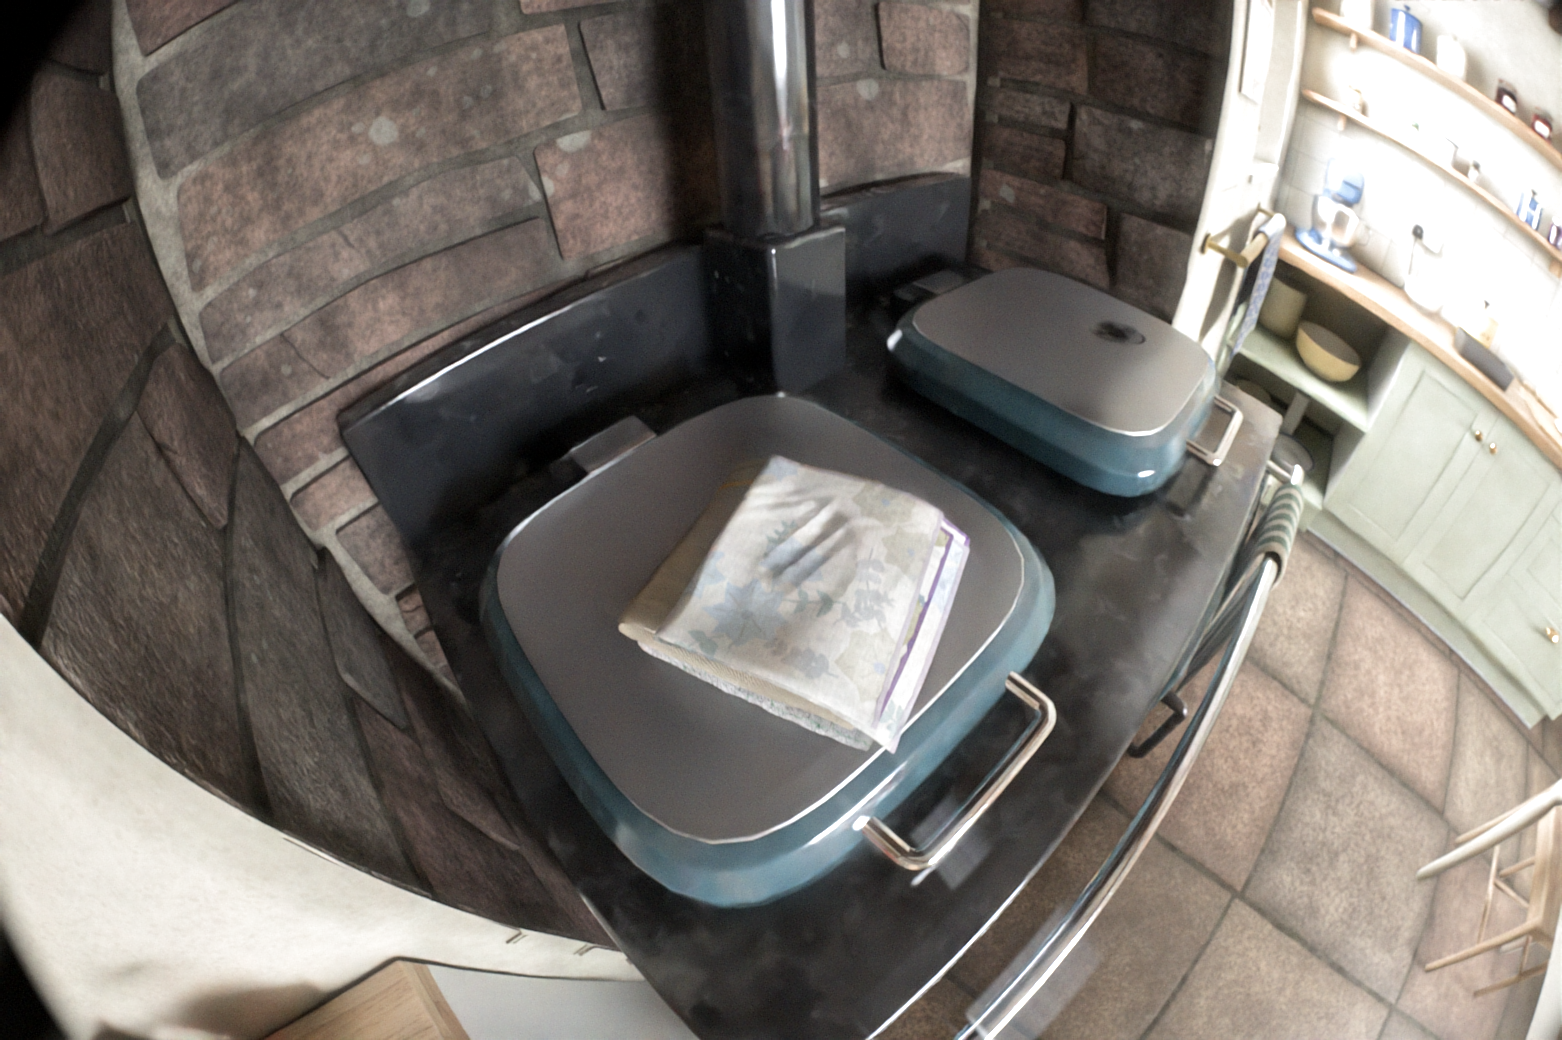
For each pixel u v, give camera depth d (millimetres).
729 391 706
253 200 273
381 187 378
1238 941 814
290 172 290
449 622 479
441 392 486
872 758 327
